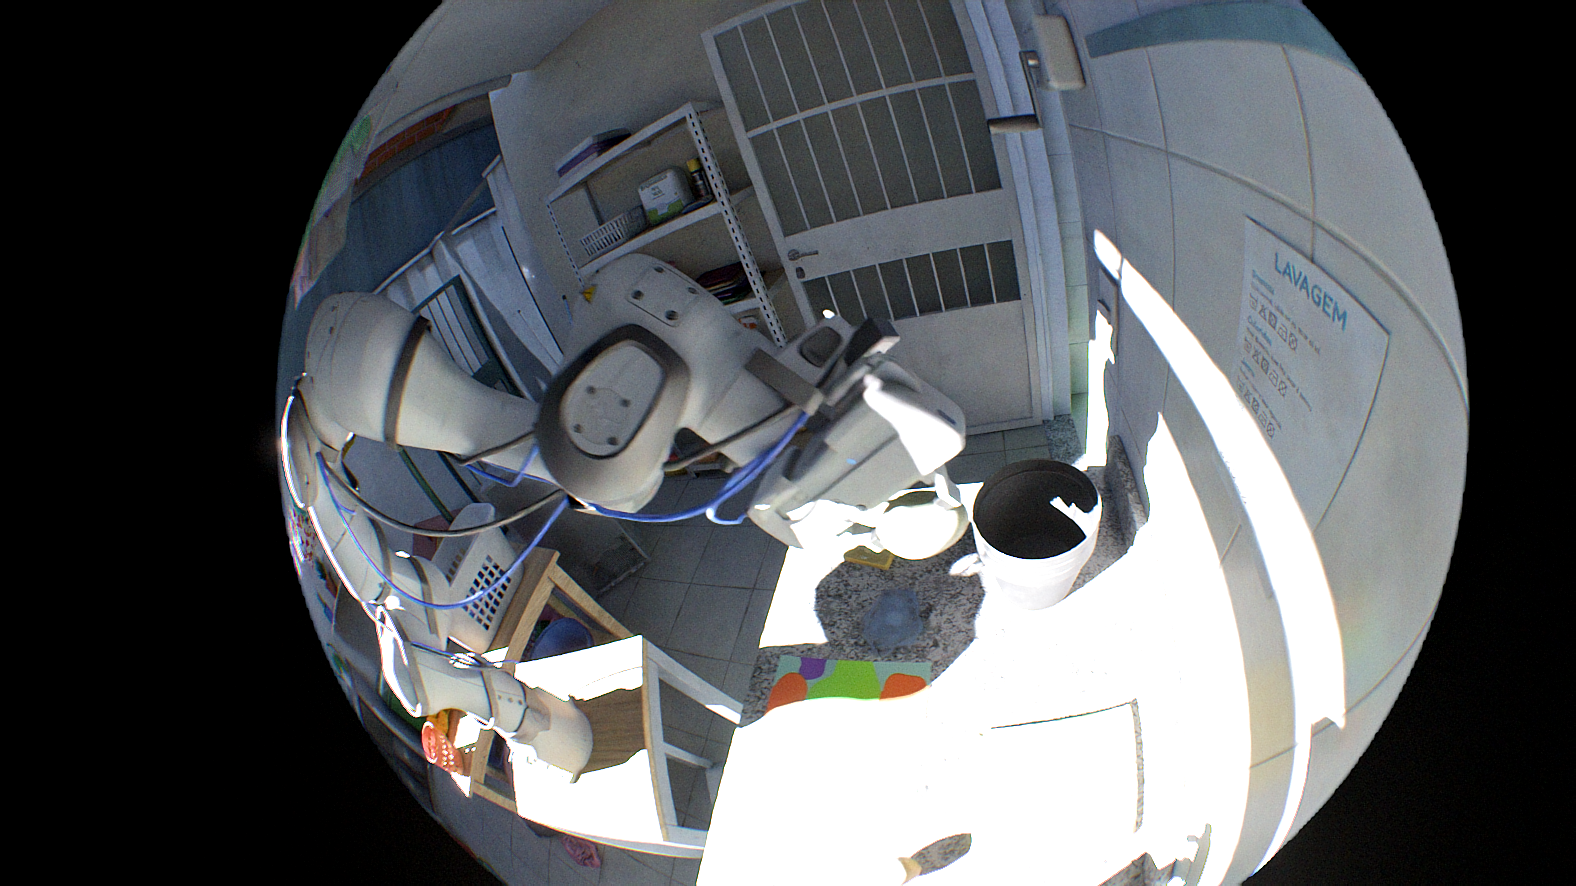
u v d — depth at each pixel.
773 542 1.953
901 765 0.414
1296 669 0.131
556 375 0.235
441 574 0.357
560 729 0.417
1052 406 2.026
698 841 0.379
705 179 1.646
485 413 0.267
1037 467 0.542
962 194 1.479
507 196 1.775
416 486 1.917
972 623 0.553
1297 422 0.171
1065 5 0.322
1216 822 0.128
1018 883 0.237
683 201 1.655
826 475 0.343
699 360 0.280
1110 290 0.569
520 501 1.511
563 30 1.067
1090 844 0.248
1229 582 0.262
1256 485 0.227
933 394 0.310
